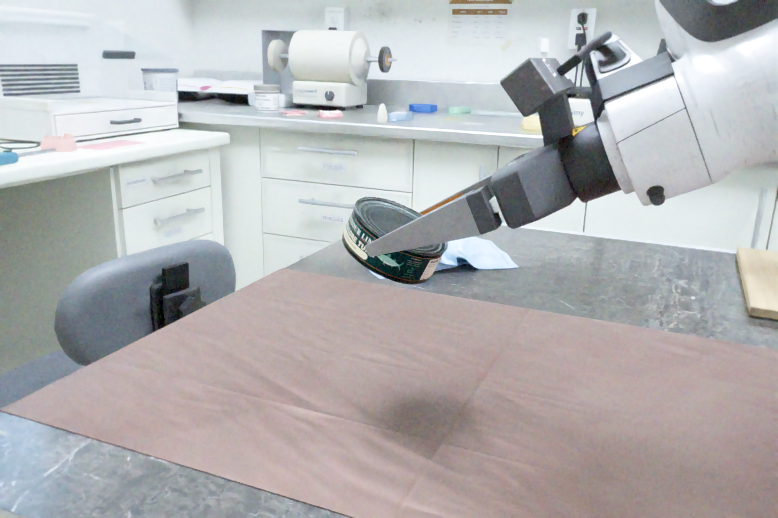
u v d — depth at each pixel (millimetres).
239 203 1941
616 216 1557
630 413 588
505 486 484
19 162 1306
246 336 724
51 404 578
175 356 673
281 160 1852
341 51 1989
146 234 1649
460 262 981
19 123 1544
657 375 660
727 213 1469
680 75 443
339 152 1737
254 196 1915
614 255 1061
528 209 466
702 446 542
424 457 516
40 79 1752
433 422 565
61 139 1437
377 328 754
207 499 463
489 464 509
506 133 1571
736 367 683
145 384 616
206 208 1853
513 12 2074
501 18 2091
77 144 1560
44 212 1649
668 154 442
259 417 566
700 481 497
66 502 457
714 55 440
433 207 598
